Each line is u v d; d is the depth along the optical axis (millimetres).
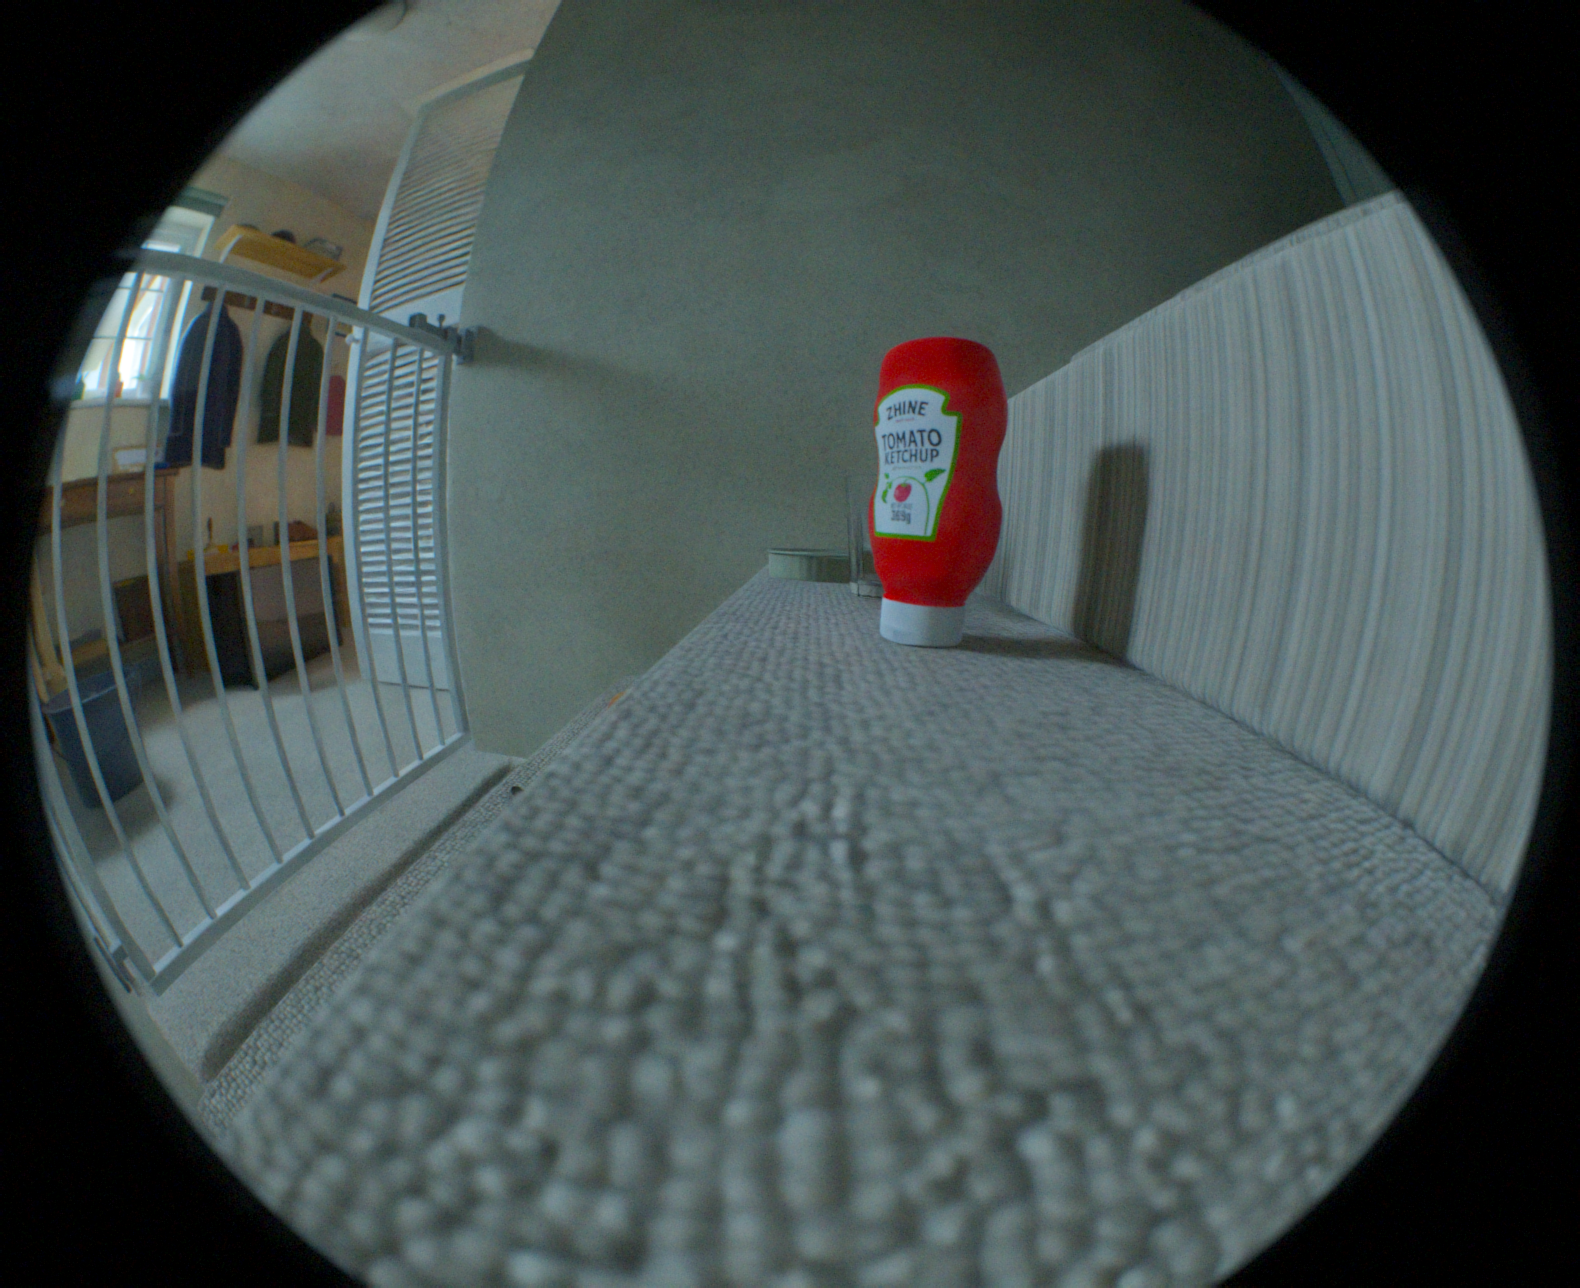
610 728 126
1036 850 80
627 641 750
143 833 284
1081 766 112
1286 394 96
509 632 755
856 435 654
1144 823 85
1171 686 183
